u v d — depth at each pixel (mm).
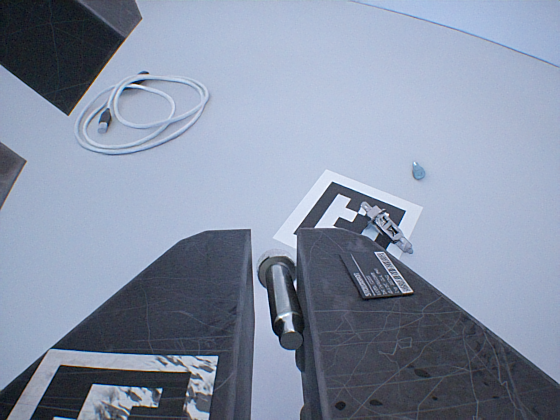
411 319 62
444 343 56
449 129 413
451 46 557
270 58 512
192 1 673
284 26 586
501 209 335
